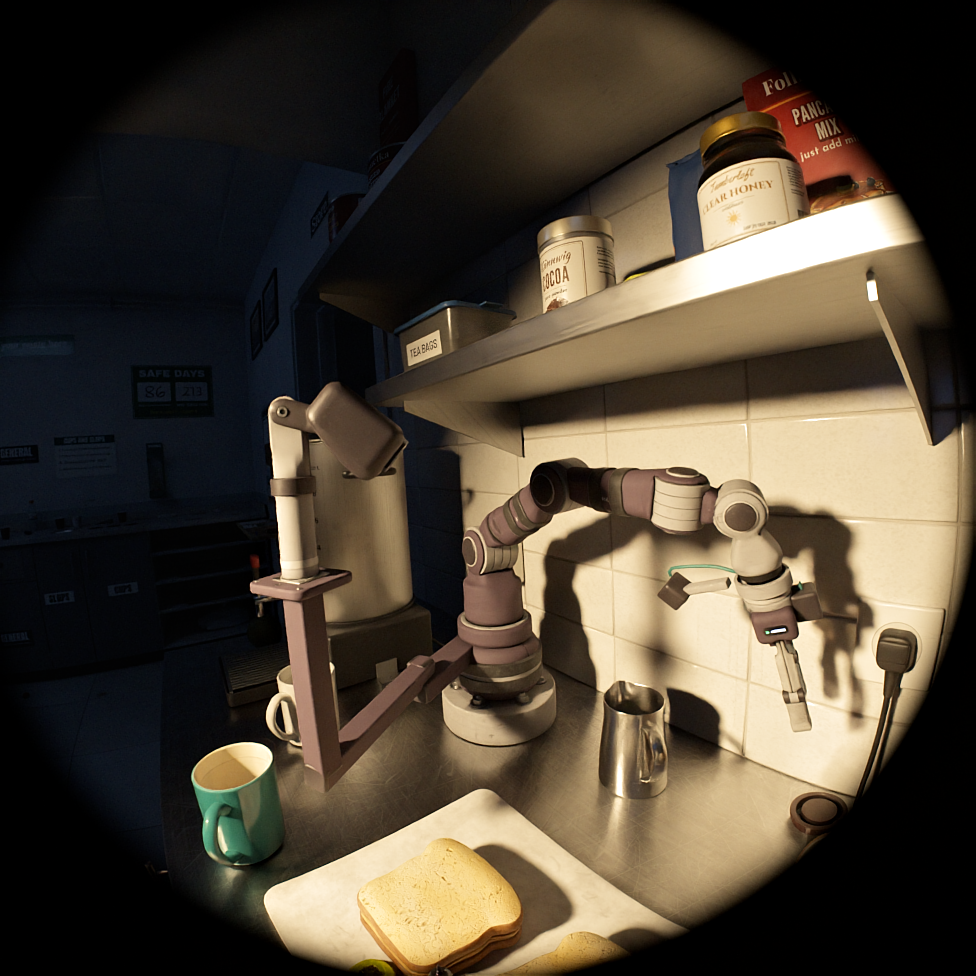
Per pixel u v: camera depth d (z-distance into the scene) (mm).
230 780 441
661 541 585
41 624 2415
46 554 2452
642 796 451
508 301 811
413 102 1021
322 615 353
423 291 1038
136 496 3226
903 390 351
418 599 1211
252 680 731
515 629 605
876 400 372
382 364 1279
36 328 2819
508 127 494
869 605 377
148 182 1880
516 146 531
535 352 387
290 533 335
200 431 3482
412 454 1180
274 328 2571
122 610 2690
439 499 1077
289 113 1000
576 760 533
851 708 394
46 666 2413
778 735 460
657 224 548
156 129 896
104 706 2218
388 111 1083
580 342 358
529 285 758
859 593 392
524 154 548
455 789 498
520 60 390
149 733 1997
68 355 2954
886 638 348
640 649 622
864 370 378
